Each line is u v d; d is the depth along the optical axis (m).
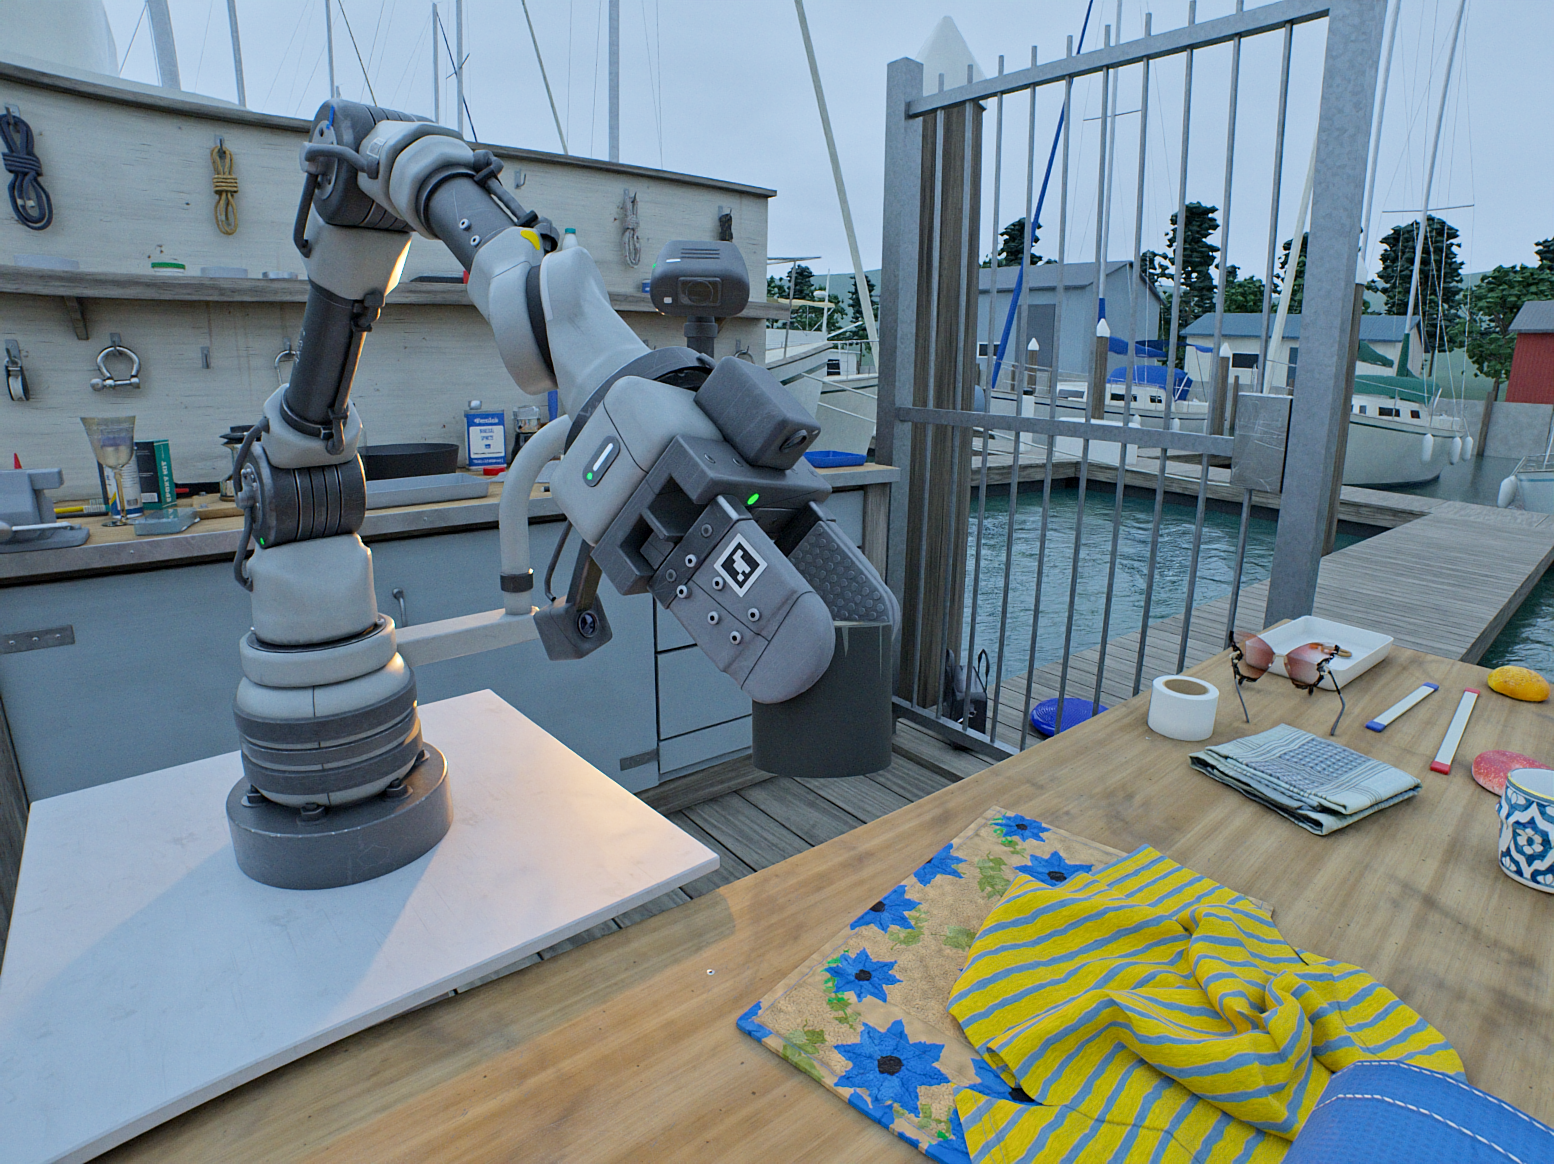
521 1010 0.484
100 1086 0.381
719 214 2.591
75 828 0.603
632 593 0.271
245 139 1.713
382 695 0.583
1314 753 0.814
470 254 0.341
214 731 1.408
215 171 1.667
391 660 0.614
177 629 1.338
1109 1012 0.445
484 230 0.340
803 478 0.317
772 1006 0.495
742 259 0.727
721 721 2.218
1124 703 1.005
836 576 0.315
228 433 1.499
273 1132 0.383
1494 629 4.764
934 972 0.529
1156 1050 0.420
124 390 1.666
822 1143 0.400
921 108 2.244
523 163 2.152
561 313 0.308
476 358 2.193
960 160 2.633
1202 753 0.827
